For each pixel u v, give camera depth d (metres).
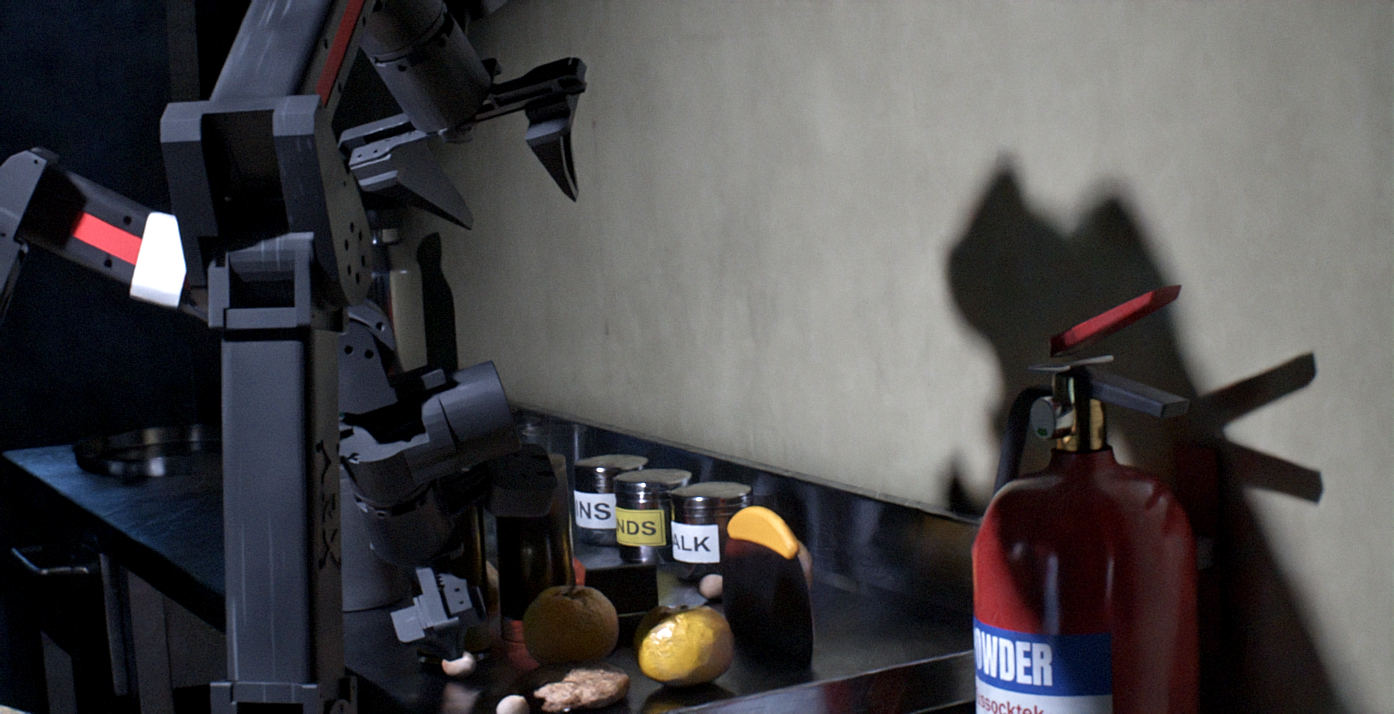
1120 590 1.466
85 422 3.424
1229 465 1.557
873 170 1.928
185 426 2.902
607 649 1.729
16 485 2.802
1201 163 1.566
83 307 3.390
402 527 1.592
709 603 1.921
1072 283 1.702
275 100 1.238
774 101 2.060
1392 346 1.413
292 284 1.253
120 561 2.365
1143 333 1.633
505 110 1.519
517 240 2.560
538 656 1.725
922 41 1.853
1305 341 1.484
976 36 1.788
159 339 3.146
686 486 2.041
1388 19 1.399
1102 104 1.658
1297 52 1.475
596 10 2.353
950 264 1.839
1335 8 1.441
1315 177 1.467
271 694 1.220
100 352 3.345
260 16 1.310
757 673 1.693
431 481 1.604
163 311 3.122
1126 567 1.466
